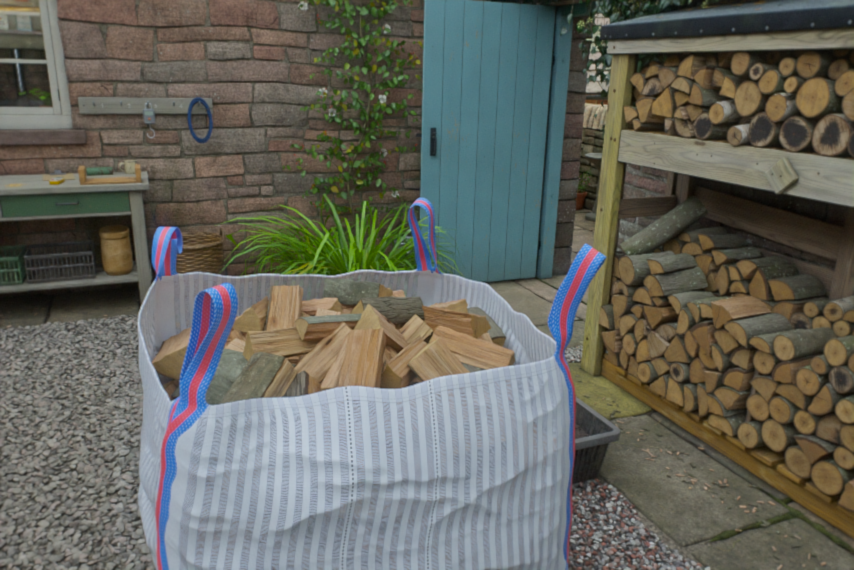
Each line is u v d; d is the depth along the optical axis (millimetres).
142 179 4140
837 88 2123
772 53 2376
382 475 1310
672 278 2905
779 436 2425
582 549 2164
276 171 4818
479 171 4586
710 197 3221
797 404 2338
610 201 3160
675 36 2643
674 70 2735
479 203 4655
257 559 1335
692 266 2968
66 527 2223
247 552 1314
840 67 2147
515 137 4610
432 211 2067
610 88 3084
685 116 2687
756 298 2774
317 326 1719
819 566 2119
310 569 1348
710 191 3217
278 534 1303
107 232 4275
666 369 2922
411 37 4926
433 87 4301
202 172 4616
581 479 2514
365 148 5014
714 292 3014
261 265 4606
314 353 1673
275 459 1312
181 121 4470
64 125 4280
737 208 3081
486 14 4289
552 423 1489
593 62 3625
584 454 2465
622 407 3112
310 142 4848
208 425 1267
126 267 4187
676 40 2660
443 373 1567
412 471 1331
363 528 1345
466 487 1539
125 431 2804
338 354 1588
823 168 2172
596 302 3333
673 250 3173
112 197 3963
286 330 1759
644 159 2931
